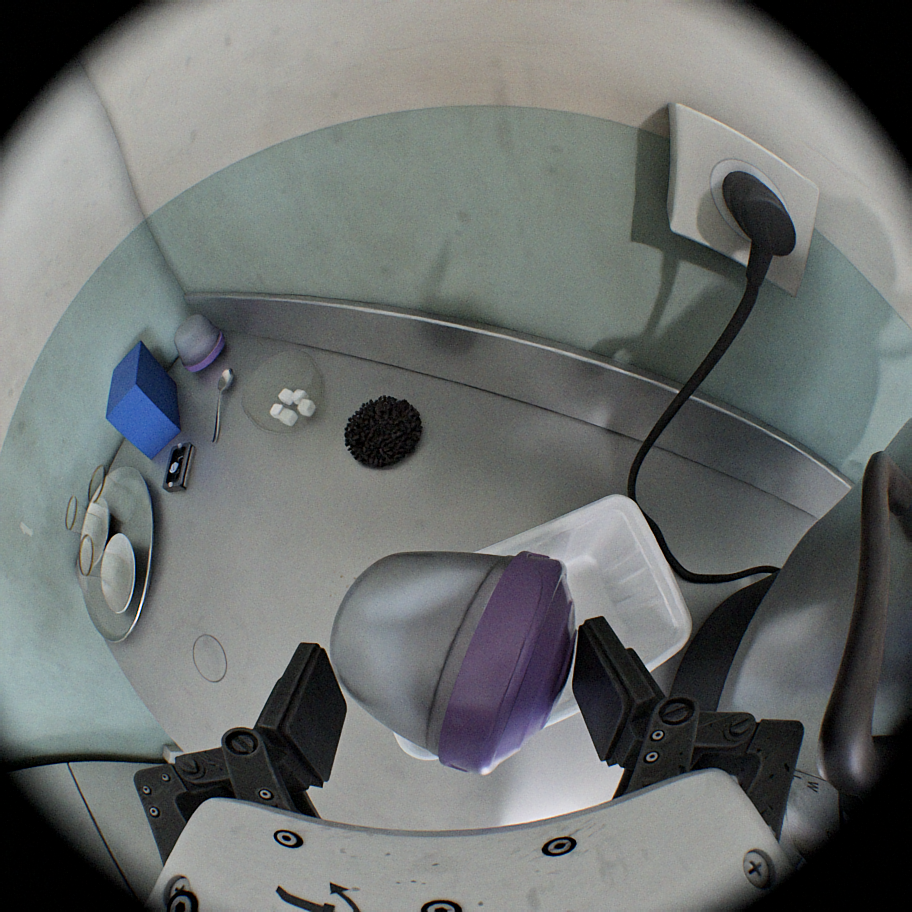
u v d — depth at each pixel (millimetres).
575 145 137
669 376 250
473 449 337
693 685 170
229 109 139
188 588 301
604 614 249
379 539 307
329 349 426
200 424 409
